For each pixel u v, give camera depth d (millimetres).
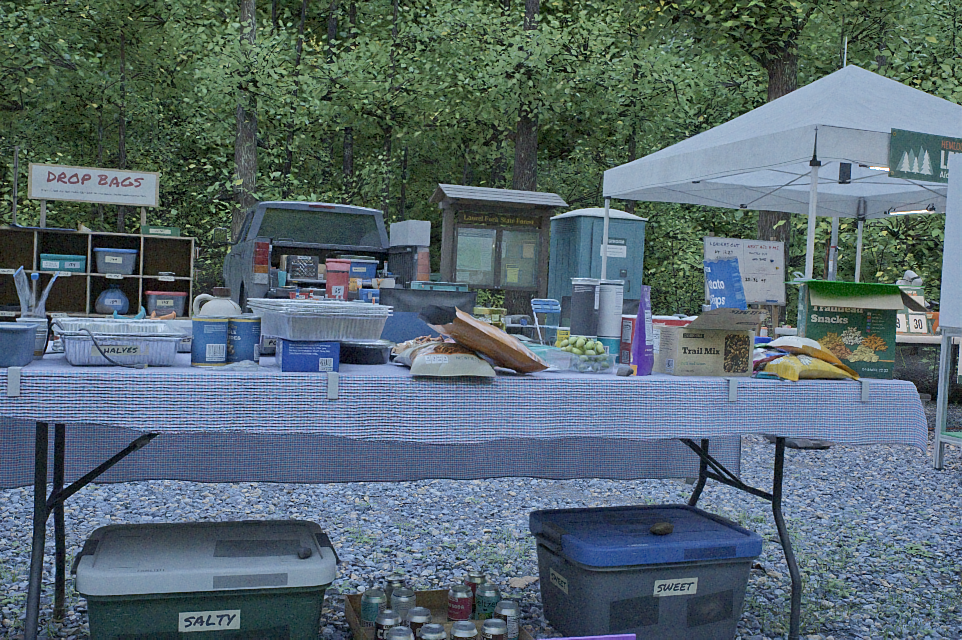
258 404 1941
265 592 2055
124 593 1962
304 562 2122
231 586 2027
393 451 2838
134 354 1939
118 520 3484
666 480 4731
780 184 9438
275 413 1950
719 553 2447
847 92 7109
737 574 2498
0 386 1782
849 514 4162
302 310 1965
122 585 1960
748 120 8050
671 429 2257
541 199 14096
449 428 2071
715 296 2577
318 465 2776
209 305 2155
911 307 2689
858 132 6089
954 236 5325
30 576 1953
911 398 2499
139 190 8022
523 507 4028
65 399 1816
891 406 2481
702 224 40508
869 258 14717
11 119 24276
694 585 2455
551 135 45954
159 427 1868
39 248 7633
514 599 2825
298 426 1966
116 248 8019
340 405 1993
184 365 2031
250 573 2037
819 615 2799
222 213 20546
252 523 2418
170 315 2514
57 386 1812
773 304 9138
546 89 21689
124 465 2594
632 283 14518
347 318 2018
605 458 3074
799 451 5822
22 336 1814
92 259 7824
